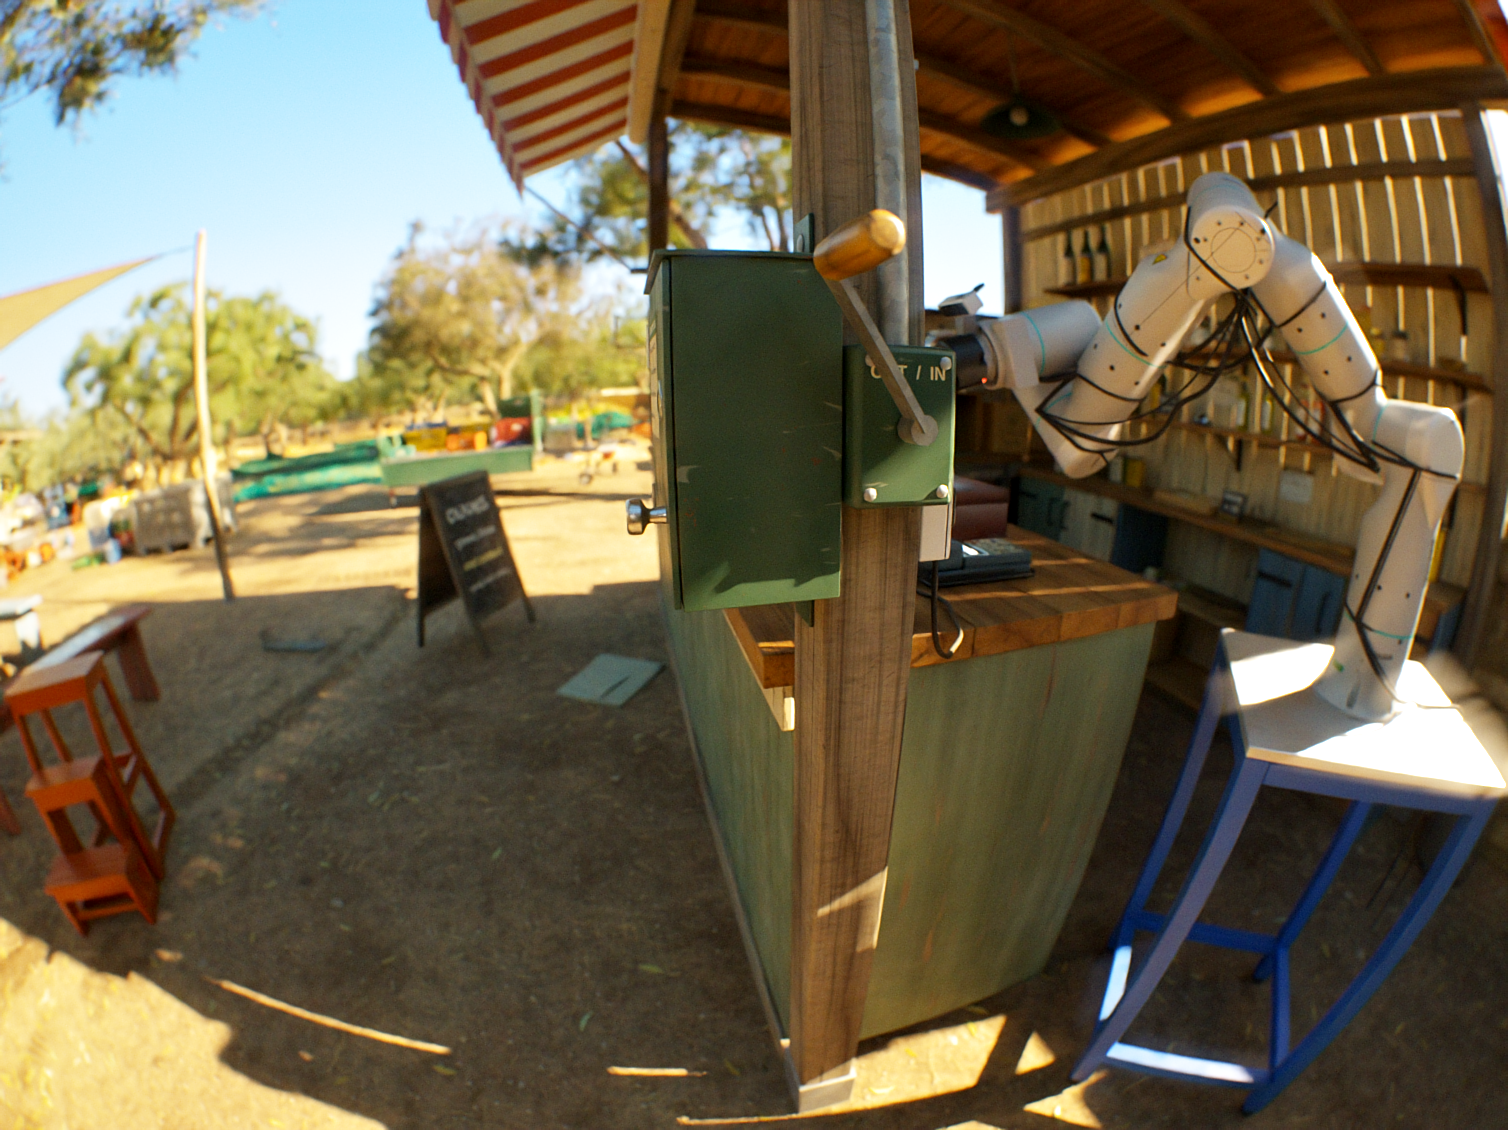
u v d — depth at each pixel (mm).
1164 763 1740
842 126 397
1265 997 790
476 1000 977
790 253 378
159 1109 364
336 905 1143
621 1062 884
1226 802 561
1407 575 471
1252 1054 668
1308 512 1635
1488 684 888
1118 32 1383
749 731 940
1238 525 1729
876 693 544
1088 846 899
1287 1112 495
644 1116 769
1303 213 1368
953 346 743
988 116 1695
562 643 2854
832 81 384
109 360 6375
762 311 389
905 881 790
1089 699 782
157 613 2986
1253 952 924
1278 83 1214
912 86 398
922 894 810
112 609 2994
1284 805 1388
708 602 437
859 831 591
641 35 1553
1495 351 735
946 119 2511
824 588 457
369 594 3522
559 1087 805
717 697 1282
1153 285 556
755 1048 934
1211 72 1372
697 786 1808
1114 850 1392
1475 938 556
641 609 3308
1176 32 1239
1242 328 580
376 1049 784
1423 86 606
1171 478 2330
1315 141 1187
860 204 420
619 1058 893
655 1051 918
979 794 774
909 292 449
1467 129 527
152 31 631
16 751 1134
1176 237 1872
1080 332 731
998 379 756
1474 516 940
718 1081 857
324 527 5684
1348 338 465
